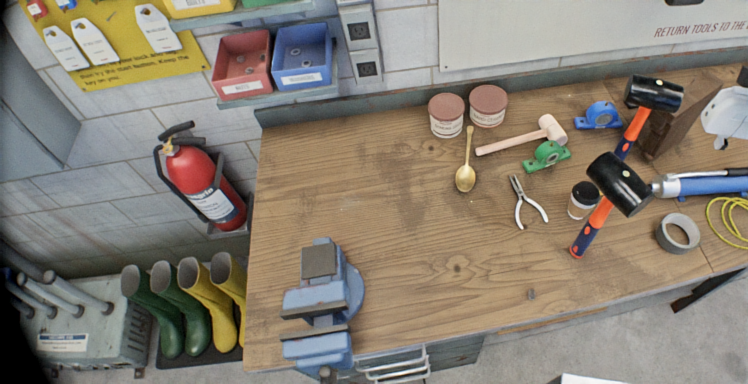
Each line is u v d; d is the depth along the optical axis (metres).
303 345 0.681
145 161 1.228
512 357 1.596
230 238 1.701
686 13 1.162
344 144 1.158
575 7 1.074
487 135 1.177
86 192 1.282
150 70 0.963
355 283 0.885
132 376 1.503
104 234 1.500
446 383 1.537
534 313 0.868
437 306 0.879
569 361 1.581
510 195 1.052
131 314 1.484
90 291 1.489
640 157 1.127
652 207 1.028
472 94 1.179
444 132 1.149
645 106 0.850
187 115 1.120
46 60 0.869
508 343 1.630
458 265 0.936
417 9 1.004
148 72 0.967
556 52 1.193
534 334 1.467
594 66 1.262
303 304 0.726
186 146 1.137
